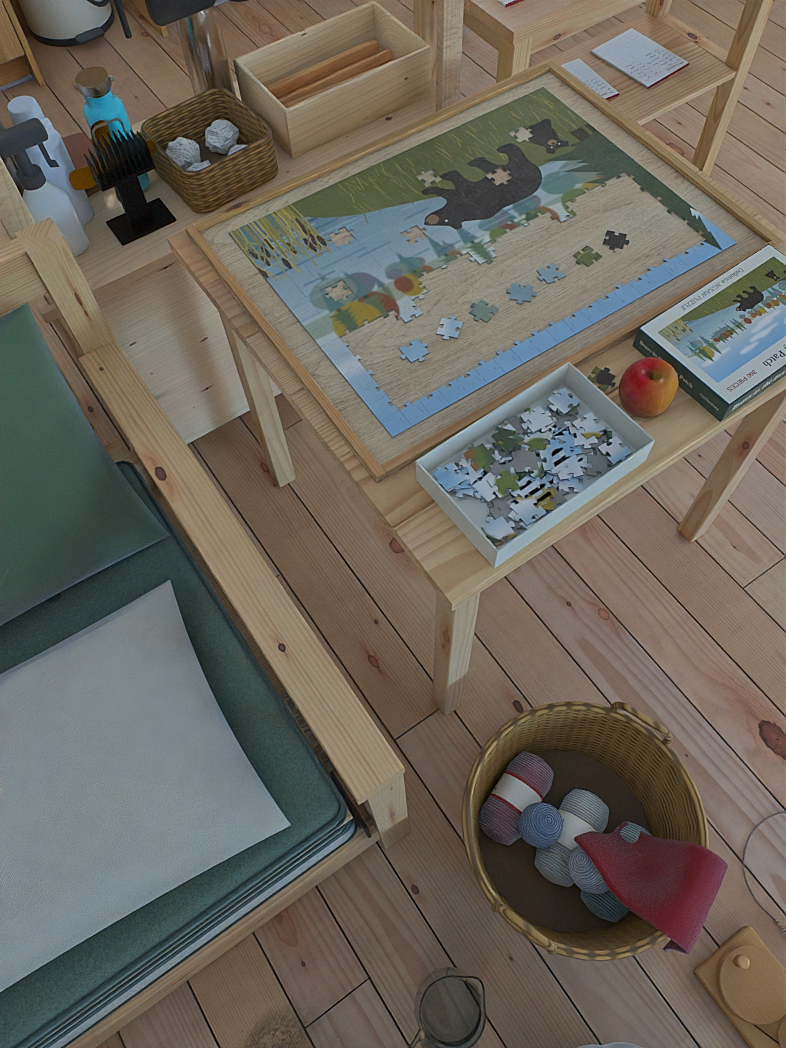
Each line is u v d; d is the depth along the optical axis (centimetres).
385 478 107.0
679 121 250.4
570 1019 138.2
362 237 127.5
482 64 267.2
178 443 121.9
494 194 131.4
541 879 145.5
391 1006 139.8
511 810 143.5
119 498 126.7
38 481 117.2
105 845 102.2
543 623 173.3
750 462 154.6
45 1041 108.4
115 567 132.5
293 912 147.3
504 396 111.0
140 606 122.6
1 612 122.5
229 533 114.2
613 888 129.5
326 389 113.6
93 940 106.3
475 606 117.5
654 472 107.5
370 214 130.0
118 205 150.2
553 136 137.8
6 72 265.0
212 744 111.5
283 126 150.3
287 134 150.7
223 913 115.2
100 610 128.9
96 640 116.7
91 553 126.6
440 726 162.8
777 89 256.5
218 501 116.8
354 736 100.0
